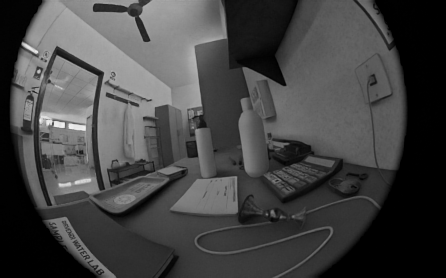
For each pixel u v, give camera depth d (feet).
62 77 4.270
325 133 0.628
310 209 0.233
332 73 0.473
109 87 4.998
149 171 6.214
